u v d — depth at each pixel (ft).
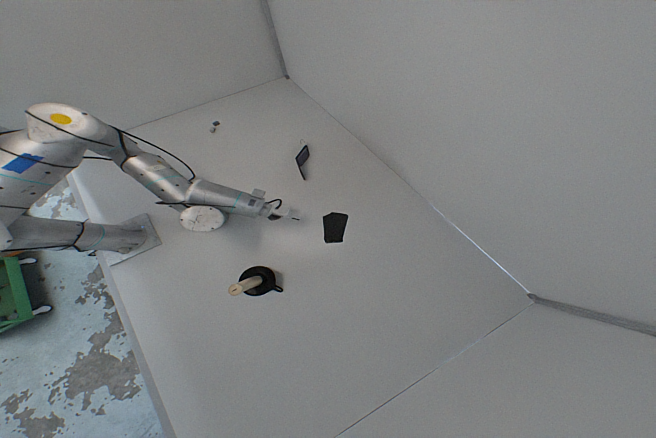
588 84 0.821
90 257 5.098
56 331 4.489
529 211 1.432
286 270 2.174
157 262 2.221
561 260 1.495
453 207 2.121
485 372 1.575
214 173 2.644
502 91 1.074
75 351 4.343
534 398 1.256
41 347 4.377
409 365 1.847
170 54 2.376
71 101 2.349
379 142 2.425
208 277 2.156
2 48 1.788
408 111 1.710
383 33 1.402
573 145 0.990
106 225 2.007
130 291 2.111
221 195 1.570
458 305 2.029
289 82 3.282
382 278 2.133
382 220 2.376
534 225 1.477
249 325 1.982
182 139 2.863
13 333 4.483
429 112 1.544
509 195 1.474
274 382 1.811
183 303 2.063
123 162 1.508
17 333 4.482
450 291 2.078
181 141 2.849
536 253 1.642
